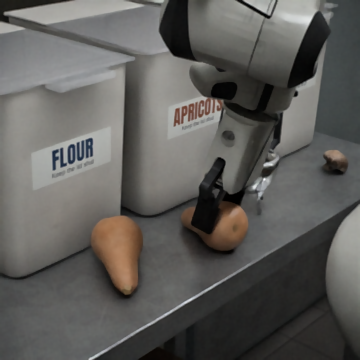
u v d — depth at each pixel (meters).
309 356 2.322
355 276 0.400
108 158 1.030
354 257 0.403
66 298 0.948
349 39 2.240
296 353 2.334
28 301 0.941
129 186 1.147
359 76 2.349
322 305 2.575
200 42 0.832
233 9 0.817
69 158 0.975
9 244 0.961
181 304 0.941
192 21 0.821
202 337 2.112
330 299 0.427
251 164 1.000
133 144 1.109
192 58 0.859
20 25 1.208
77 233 1.032
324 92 2.221
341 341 2.393
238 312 2.217
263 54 0.820
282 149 1.356
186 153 1.155
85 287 0.972
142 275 1.001
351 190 1.251
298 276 2.427
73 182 0.996
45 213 0.975
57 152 0.956
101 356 0.852
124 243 0.977
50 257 1.008
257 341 2.354
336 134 2.347
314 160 1.364
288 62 0.818
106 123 1.007
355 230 0.412
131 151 1.118
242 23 0.816
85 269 1.012
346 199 1.220
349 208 1.204
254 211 1.176
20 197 0.936
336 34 2.178
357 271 0.399
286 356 2.320
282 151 1.358
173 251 1.059
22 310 0.923
